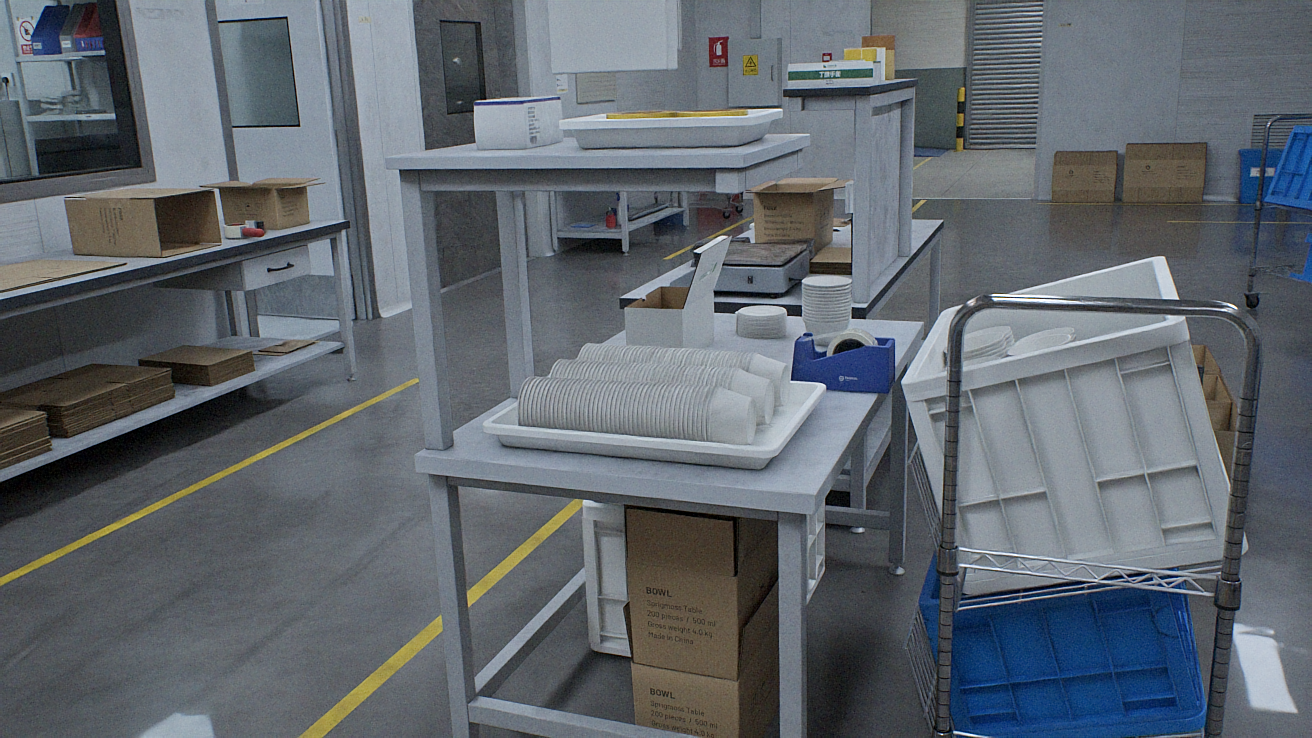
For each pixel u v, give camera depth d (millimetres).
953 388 1793
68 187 4554
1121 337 1761
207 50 5229
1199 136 10174
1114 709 2004
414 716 2482
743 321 2830
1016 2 16142
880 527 3050
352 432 4494
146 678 2687
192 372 4558
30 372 4448
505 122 1956
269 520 3625
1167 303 1650
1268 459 3817
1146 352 1773
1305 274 5734
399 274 6808
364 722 2466
